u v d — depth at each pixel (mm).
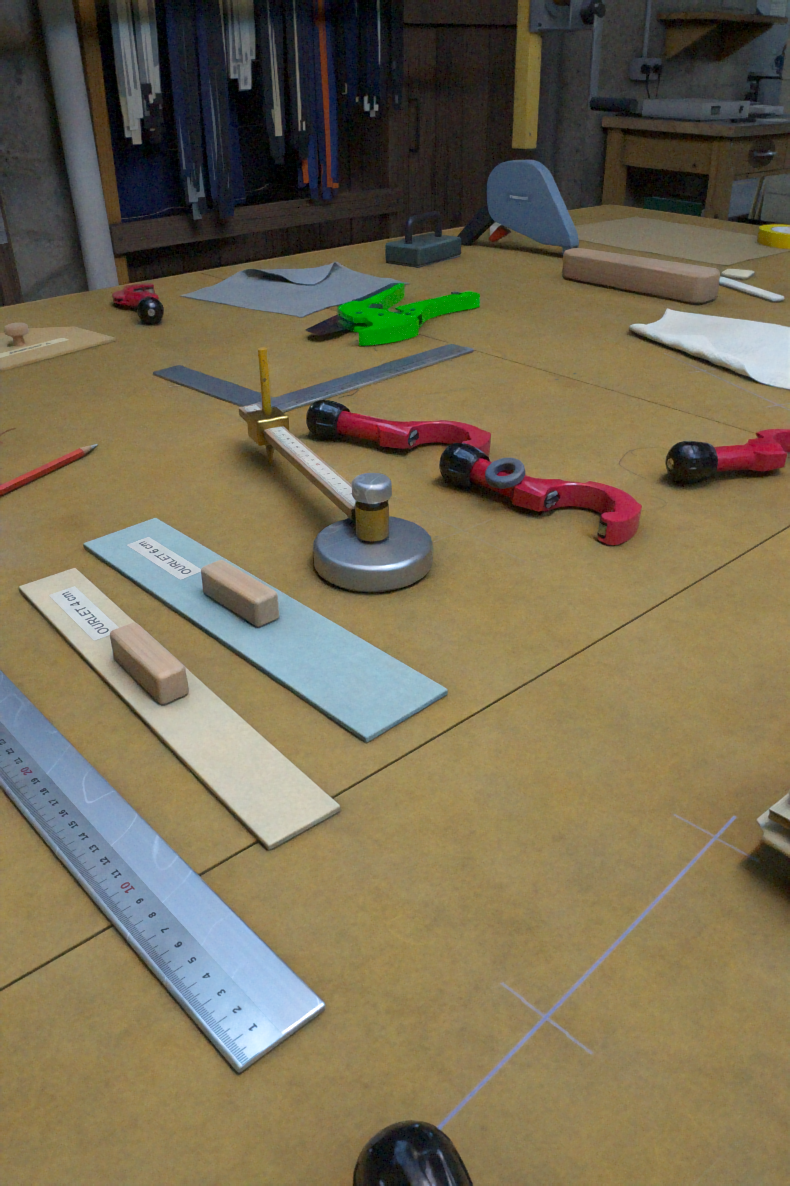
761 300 1306
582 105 3871
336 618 588
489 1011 348
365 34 2835
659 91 4113
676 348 1083
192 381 991
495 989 356
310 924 384
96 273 2567
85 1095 319
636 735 487
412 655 552
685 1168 296
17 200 2525
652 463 798
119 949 373
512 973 363
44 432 875
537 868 409
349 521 659
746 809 439
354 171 3485
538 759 472
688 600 604
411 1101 318
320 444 840
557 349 1093
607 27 3755
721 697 514
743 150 3652
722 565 644
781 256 1583
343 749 480
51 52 2325
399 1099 318
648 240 1698
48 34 2307
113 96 2592
